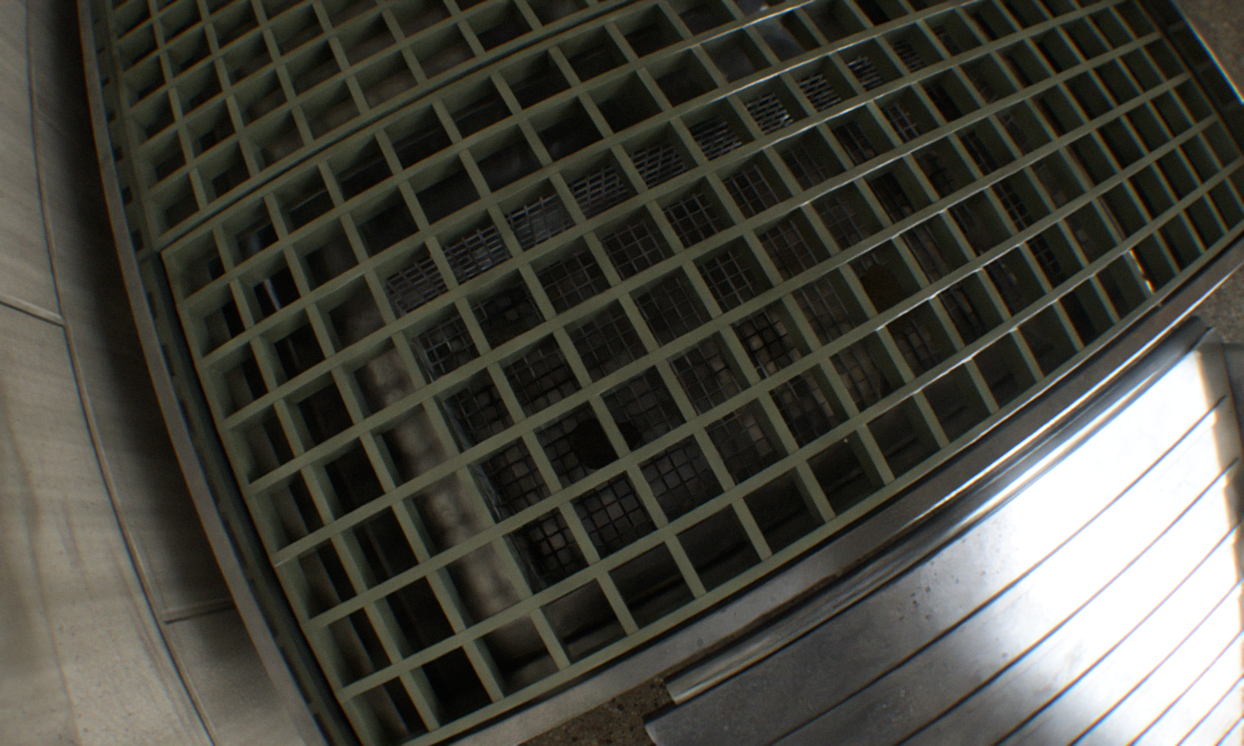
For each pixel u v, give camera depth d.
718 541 0.503
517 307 0.532
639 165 0.554
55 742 0.216
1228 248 0.359
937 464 0.335
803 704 0.330
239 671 0.389
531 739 0.518
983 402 0.343
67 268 0.392
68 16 0.499
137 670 0.297
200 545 0.423
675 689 0.317
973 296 0.366
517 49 0.380
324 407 0.522
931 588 0.334
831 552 0.328
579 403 0.342
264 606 0.307
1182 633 0.365
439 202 0.472
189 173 0.370
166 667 0.322
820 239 0.357
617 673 0.319
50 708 0.224
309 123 0.381
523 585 0.328
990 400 0.341
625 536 0.504
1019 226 0.544
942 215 0.359
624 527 0.505
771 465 0.337
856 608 0.330
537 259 0.358
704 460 0.348
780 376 0.344
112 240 0.473
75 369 0.363
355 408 0.343
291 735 0.404
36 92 0.410
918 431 0.354
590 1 0.383
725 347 0.354
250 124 0.372
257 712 0.382
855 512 0.332
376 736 0.321
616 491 0.510
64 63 0.471
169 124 0.460
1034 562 0.342
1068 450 0.344
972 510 0.329
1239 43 0.642
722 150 0.540
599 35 0.389
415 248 0.361
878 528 0.329
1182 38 0.375
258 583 0.313
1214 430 0.357
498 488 0.507
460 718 0.316
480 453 0.339
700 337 0.347
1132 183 0.503
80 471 0.329
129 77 0.385
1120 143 0.384
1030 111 0.373
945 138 0.371
